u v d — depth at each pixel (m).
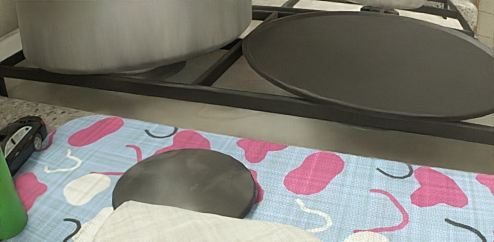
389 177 0.210
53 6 0.283
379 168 0.218
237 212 0.183
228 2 0.337
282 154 0.234
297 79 0.281
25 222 0.178
